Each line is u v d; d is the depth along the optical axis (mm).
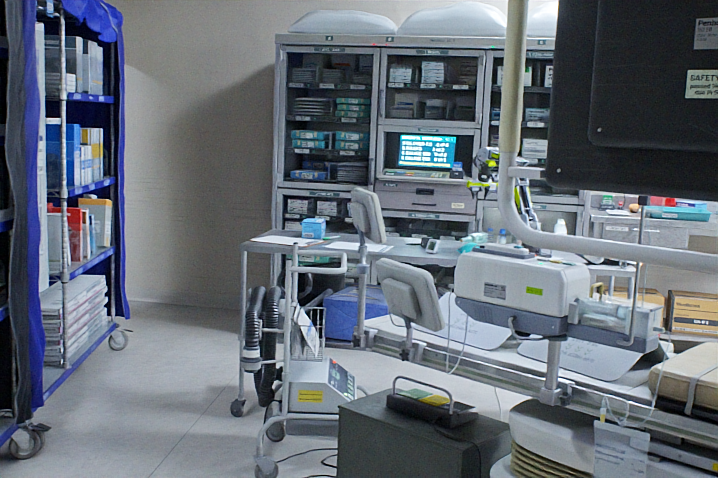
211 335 5550
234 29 6052
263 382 3391
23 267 3289
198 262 6360
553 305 2116
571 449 2288
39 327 3480
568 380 2290
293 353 3413
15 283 3221
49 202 4996
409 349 2555
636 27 1400
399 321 2864
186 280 6402
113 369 4733
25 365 3305
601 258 3764
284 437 3753
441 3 5712
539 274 2136
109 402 4194
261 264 6252
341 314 3924
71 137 4152
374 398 3094
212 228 6298
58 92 4038
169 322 5850
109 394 4312
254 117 6109
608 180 1510
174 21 6142
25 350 3305
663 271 5635
